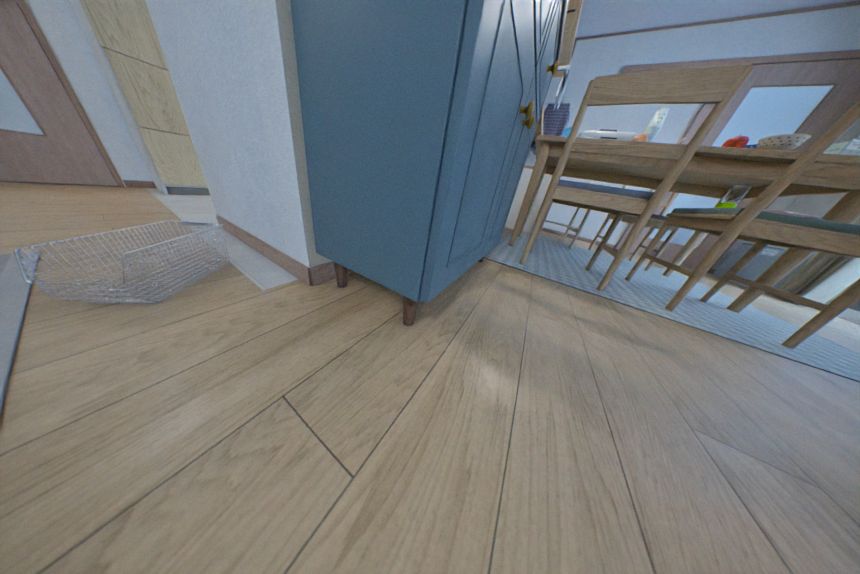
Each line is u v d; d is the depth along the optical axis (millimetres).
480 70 200
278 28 271
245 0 287
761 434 294
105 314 307
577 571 151
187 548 132
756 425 309
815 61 1388
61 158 1090
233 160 519
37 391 197
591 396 321
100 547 125
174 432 191
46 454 158
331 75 268
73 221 633
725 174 773
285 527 151
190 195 1379
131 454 170
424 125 225
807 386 433
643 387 355
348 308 444
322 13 240
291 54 295
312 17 250
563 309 612
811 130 1498
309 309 417
